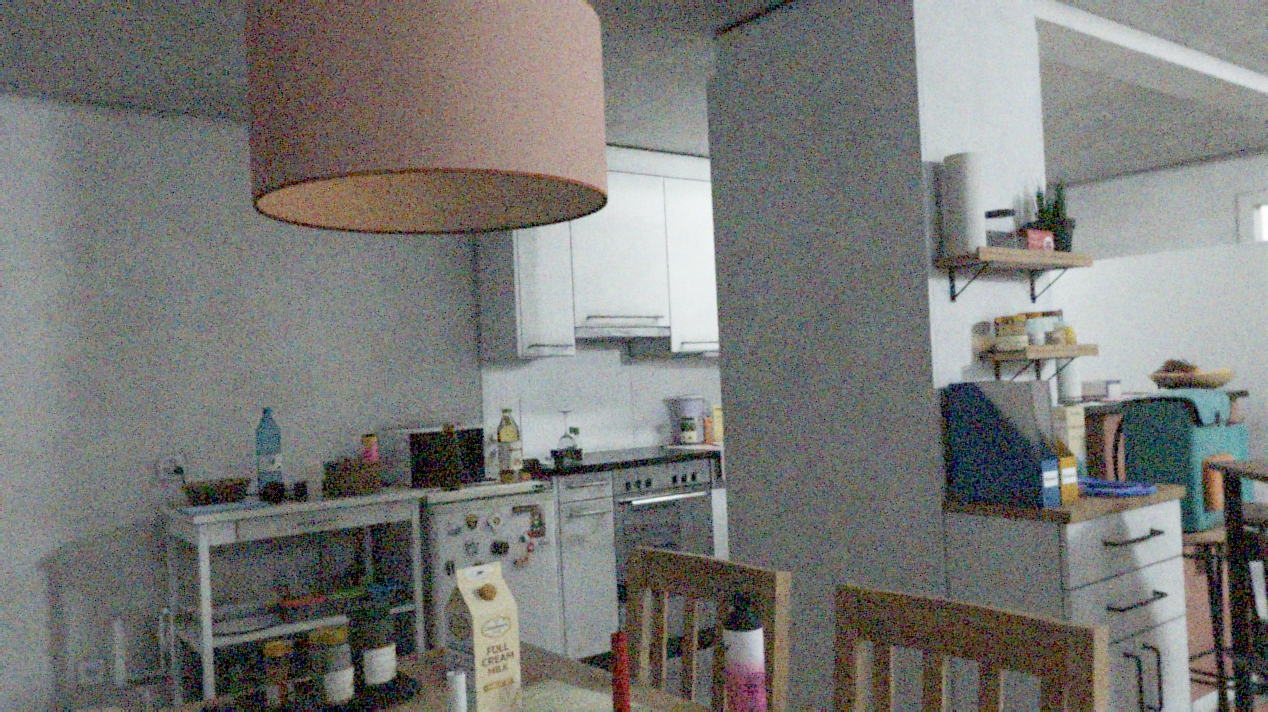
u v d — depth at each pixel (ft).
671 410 16.845
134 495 11.830
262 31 3.480
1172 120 15.203
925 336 8.331
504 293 14.063
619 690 3.570
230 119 12.679
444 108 3.289
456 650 4.354
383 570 13.303
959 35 8.706
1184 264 12.757
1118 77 11.887
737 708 4.316
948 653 4.535
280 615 11.749
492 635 4.315
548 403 15.366
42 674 11.189
